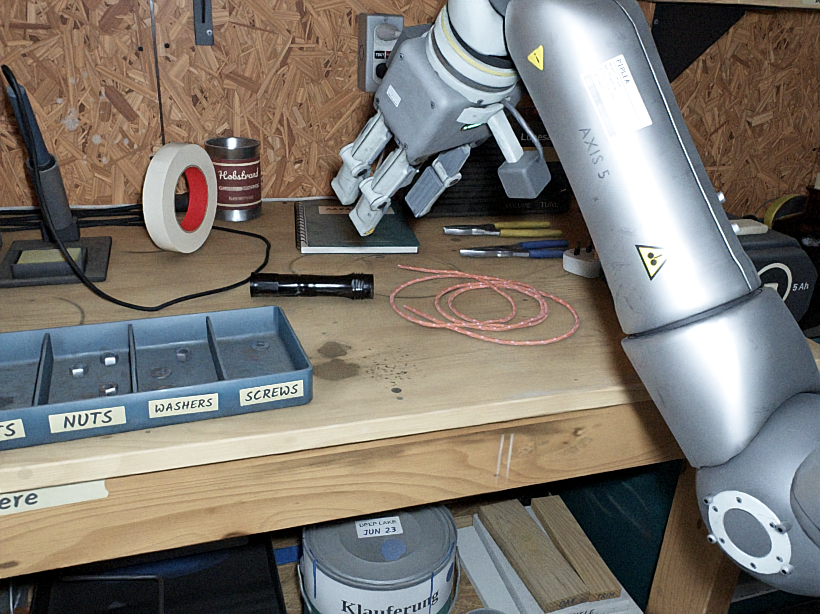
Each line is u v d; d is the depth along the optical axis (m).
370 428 0.547
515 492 1.094
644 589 1.163
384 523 0.798
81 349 0.604
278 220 1.002
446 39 0.419
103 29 0.935
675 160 0.348
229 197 0.972
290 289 0.734
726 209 1.385
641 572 1.167
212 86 1.005
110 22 0.935
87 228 0.927
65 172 0.990
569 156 0.370
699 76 1.247
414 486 0.610
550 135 0.383
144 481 0.526
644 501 1.143
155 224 0.794
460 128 0.467
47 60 0.929
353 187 0.550
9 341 0.580
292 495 0.574
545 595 0.891
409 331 0.692
